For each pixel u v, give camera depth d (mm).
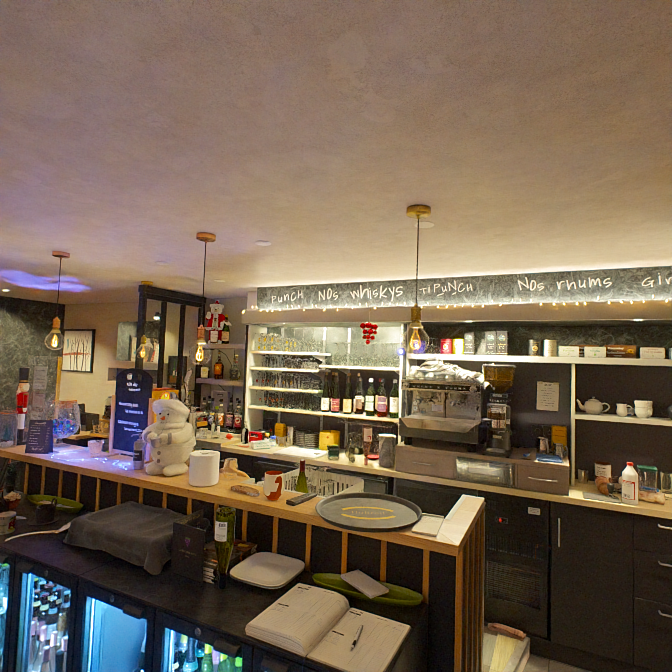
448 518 1903
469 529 1834
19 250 2881
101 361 5632
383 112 1153
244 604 1685
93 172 1598
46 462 2701
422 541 1681
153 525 2185
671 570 2560
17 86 1093
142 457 2556
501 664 2577
